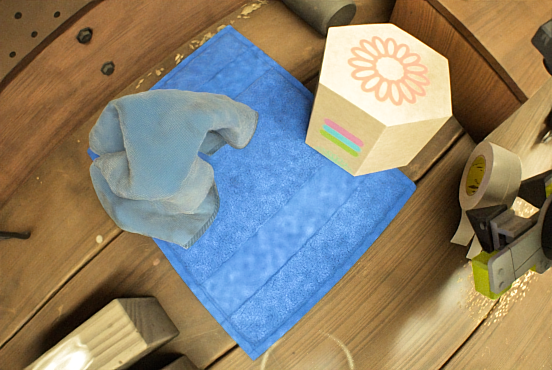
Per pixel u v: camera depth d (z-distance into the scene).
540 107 0.369
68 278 0.320
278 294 0.311
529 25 0.272
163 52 0.379
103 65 0.323
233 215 0.332
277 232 0.327
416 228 0.329
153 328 0.254
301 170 0.343
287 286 0.313
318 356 0.298
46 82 0.277
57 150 0.360
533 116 0.365
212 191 0.335
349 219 0.329
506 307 0.302
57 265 0.322
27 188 0.347
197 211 0.322
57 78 0.286
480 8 0.275
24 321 0.303
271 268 0.317
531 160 0.348
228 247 0.323
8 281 0.315
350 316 0.308
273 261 0.319
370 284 0.316
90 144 0.318
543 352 0.283
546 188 0.222
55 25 0.225
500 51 0.260
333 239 0.324
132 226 0.306
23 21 0.196
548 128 0.360
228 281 0.314
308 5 0.356
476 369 0.285
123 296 0.314
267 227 0.328
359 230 0.326
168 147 0.255
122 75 0.358
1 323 0.300
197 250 0.323
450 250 0.322
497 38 0.264
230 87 0.370
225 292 0.312
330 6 0.344
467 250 0.322
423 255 0.322
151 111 0.264
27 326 0.300
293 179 0.341
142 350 0.221
